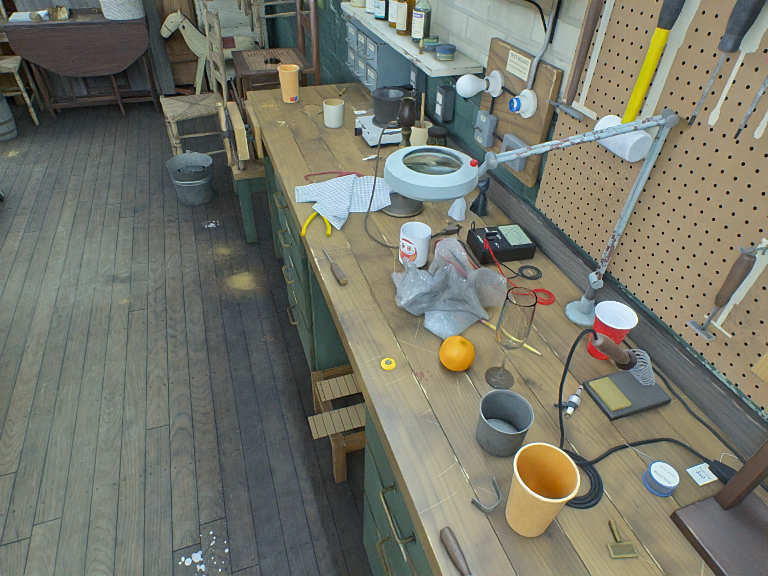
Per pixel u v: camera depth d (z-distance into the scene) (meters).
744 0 0.694
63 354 2.202
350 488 1.759
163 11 4.300
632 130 0.865
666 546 0.755
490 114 1.434
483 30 1.447
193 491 1.736
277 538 1.621
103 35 3.838
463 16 1.535
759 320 0.808
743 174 0.788
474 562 0.729
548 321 1.130
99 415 1.964
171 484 1.753
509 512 0.760
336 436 1.667
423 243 1.212
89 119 4.217
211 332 2.330
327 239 1.358
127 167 3.571
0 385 2.063
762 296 0.796
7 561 1.548
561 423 0.874
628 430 0.912
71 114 4.289
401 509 0.948
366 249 1.327
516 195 1.431
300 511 1.692
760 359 0.774
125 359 2.189
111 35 3.855
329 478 1.786
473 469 0.843
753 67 0.745
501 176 1.506
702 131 0.840
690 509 0.777
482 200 1.439
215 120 4.276
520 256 1.293
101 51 3.897
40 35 3.714
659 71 0.895
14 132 3.899
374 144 1.795
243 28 4.592
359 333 1.084
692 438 0.902
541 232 1.324
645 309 1.067
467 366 0.981
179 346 2.257
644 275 1.016
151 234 2.933
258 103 2.128
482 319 1.129
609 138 0.945
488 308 1.159
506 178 1.479
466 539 0.754
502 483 0.825
